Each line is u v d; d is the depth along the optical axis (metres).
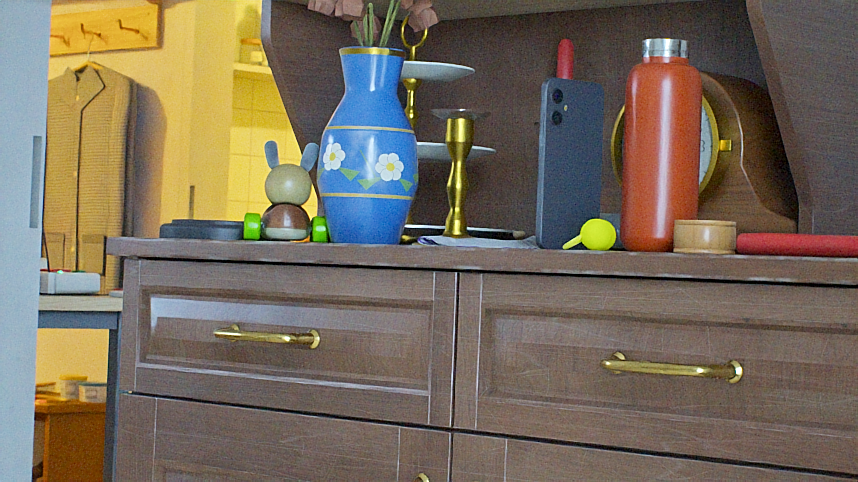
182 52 5.582
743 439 1.740
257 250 2.164
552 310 1.896
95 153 5.737
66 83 5.836
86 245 5.751
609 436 1.842
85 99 5.771
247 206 6.564
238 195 6.536
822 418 1.694
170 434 2.280
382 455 2.044
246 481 2.199
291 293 2.148
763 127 2.174
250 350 2.194
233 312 2.218
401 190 2.144
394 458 2.032
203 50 5.573
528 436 1.936
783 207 2.148
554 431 1.887
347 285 2.088
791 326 1.713
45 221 5.912
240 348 2.205
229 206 6.510
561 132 1.968
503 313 1.946
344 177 2.131
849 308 1.670
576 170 1.982
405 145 2.148
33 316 3.474
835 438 1.676
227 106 5.640
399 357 2.033
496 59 2.549
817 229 2.053
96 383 5.575
